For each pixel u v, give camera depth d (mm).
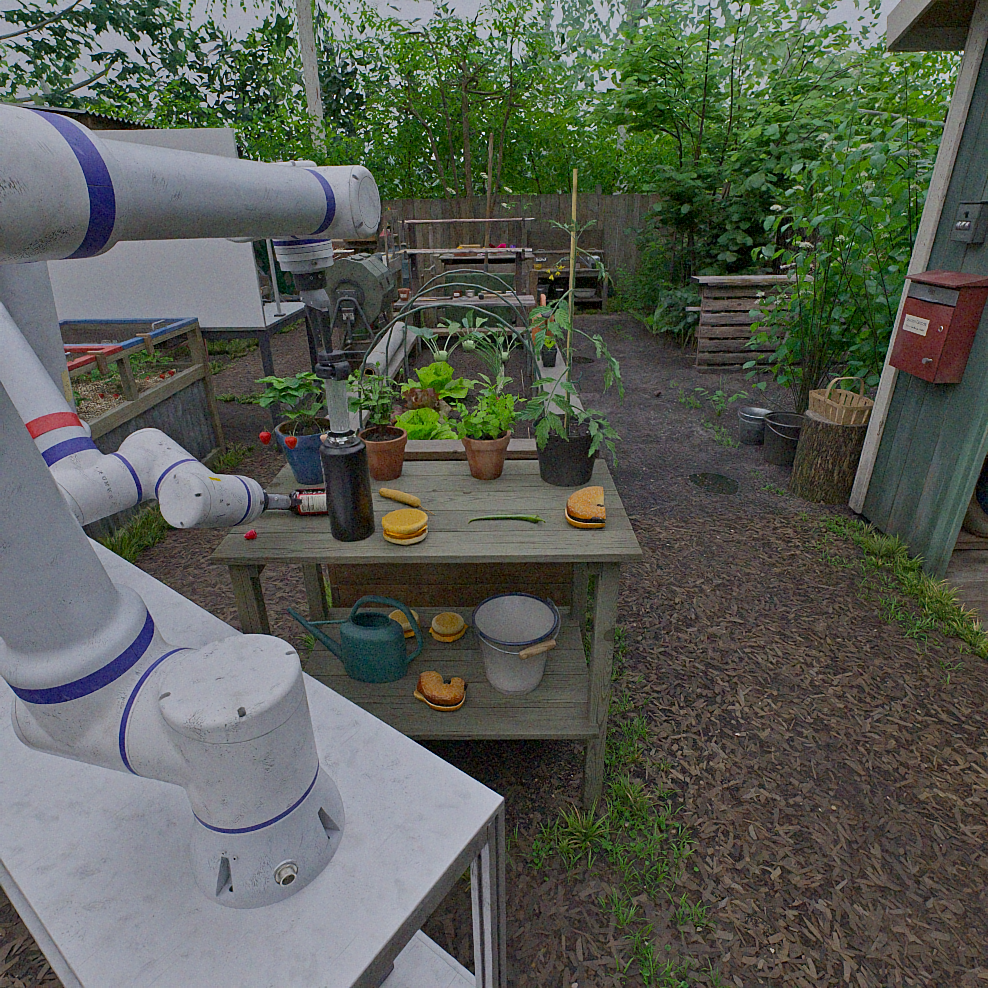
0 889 1460
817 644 2220
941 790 1665
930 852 1506
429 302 5025
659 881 1440
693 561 2736
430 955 1180
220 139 3263
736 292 5566
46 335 1258
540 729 1492
